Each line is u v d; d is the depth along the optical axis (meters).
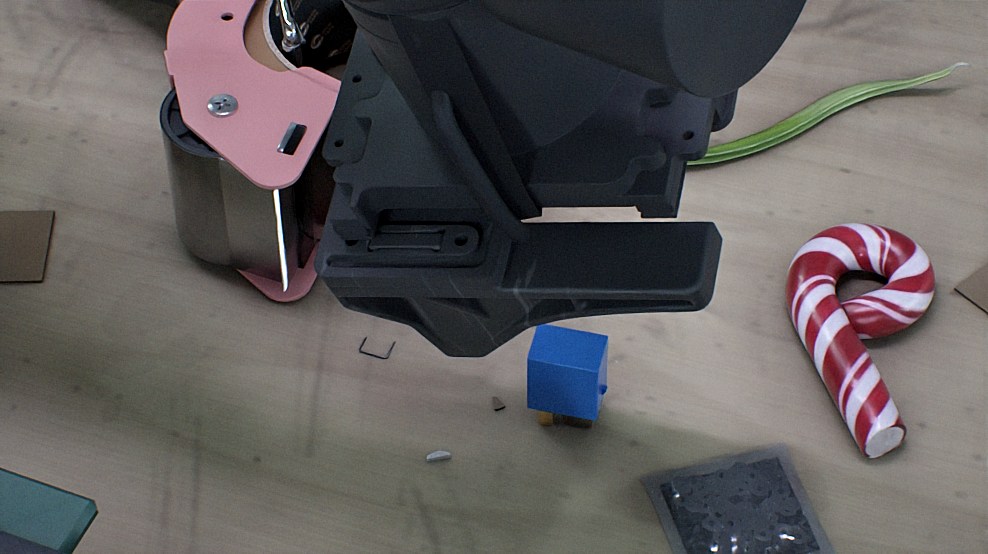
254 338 0.713
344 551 0.655
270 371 0.704
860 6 0.820
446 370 0.702
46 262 0.738
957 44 0.804
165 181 0.763
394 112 0.525
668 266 0.502
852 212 0.747
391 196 0.517
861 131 0.774
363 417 0.690
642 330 0.712
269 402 0.695
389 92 0.529
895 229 0.741
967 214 0.745
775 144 0.770
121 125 0.783
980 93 0.786
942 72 0.779
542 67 0.484
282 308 0.722
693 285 0.497
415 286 0.522
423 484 0.672
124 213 0.753
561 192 0.499
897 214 0.746
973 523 0.658
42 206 0.756
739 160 0.765
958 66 0.796
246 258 0.722
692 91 0.408
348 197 0.523
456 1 0.459
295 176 0.680
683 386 0.696
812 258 0.711
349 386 0.699
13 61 0.807
